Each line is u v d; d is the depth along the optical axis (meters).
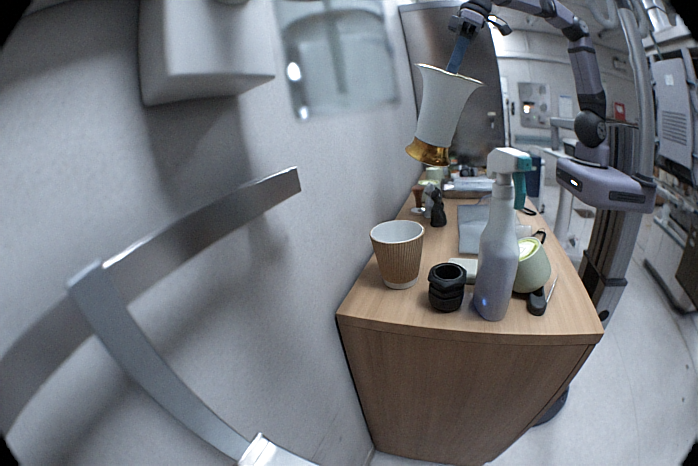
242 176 0.250
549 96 2.776
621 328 0.885
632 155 0.315
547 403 0.353
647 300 0.904
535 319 0.325
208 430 0.139
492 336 0.334
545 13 0.279
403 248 0.421
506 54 2.768
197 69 0.123
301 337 0.363
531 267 0.343
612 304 0.482
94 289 0.081
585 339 0.260
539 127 3.159
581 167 0.424
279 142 0.299
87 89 0.081
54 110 0.060
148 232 0.157
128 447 0.100
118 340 0.091
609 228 0.476
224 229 0.184
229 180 0.234
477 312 0.378
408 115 1.047
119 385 0.115
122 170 0.129
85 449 0.057
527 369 0.334
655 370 0.471
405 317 0.406
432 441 0.602
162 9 0.081
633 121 1.896
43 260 0.070
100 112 0.099
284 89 0.294
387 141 0.736
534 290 0.351
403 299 0.449
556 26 0.308
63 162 0.080
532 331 0.306
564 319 0.300
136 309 0.144
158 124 0.151
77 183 0.094
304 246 0.366
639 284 1.073
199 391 0.191
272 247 0.302
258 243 0.279
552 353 0.299
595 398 0.642
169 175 0.170
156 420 0.138
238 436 0.166
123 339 0.094
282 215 0.317
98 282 0.083
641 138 0.250
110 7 0.060
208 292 0.215
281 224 0.316
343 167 0.470
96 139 0.102
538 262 0.339
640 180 0.282
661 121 0.422
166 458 0.131
